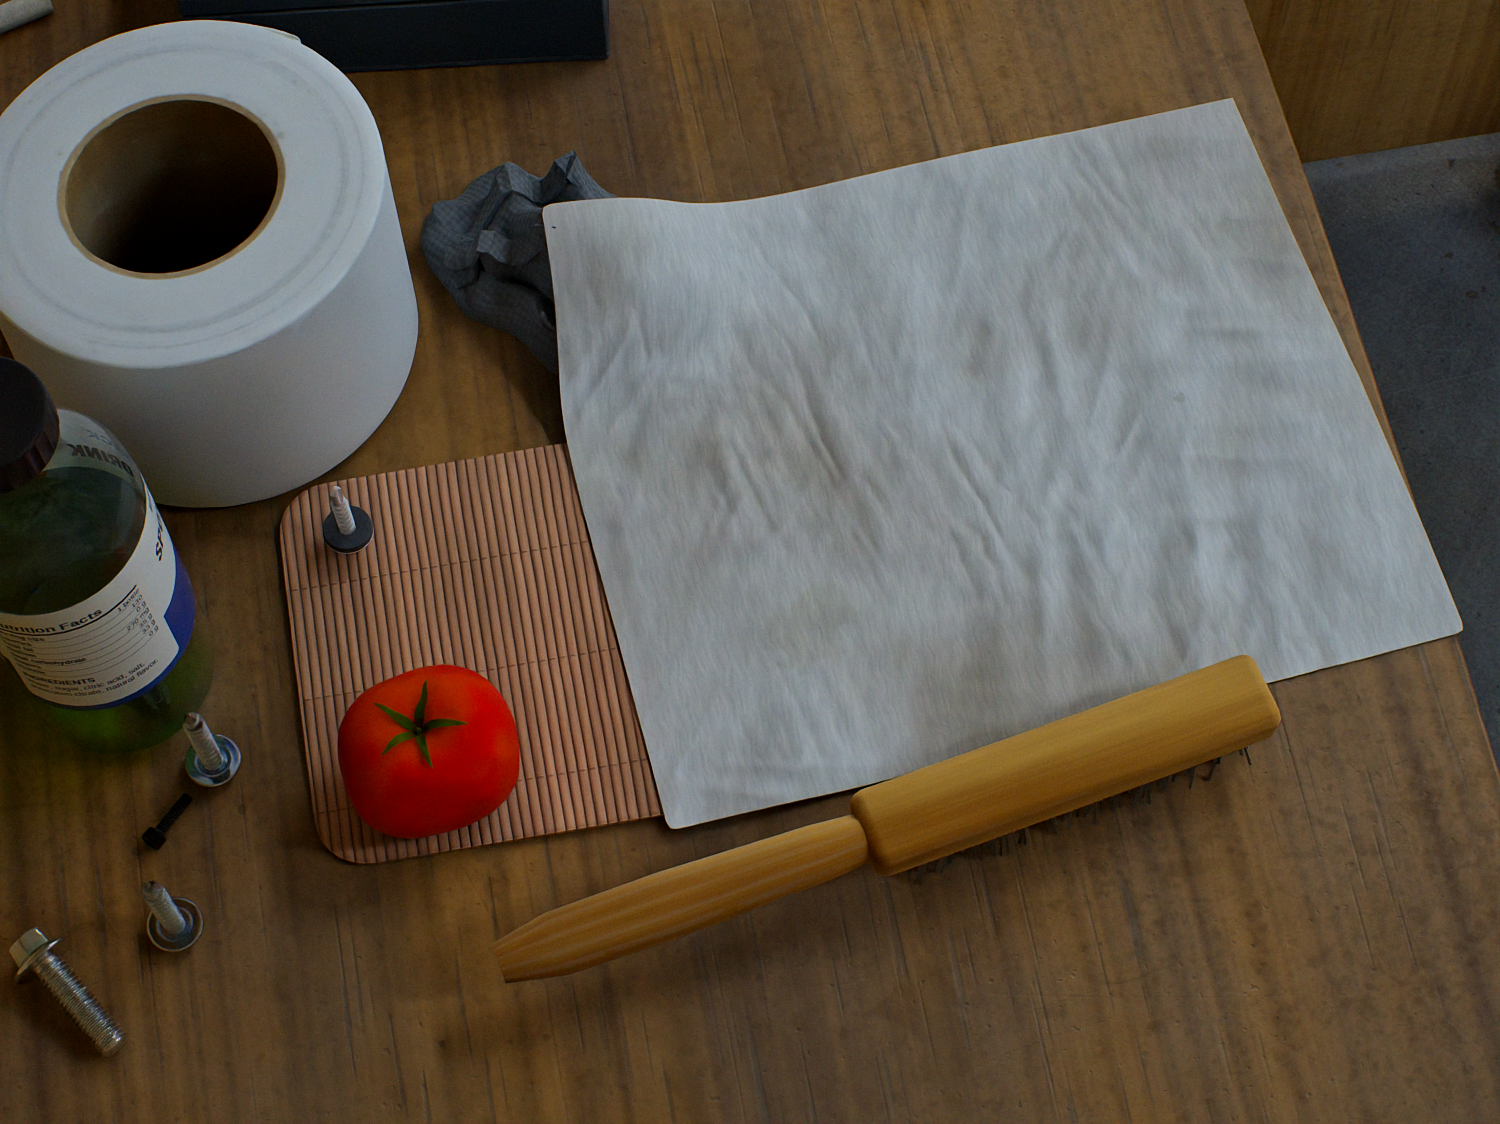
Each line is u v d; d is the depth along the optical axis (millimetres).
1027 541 1000
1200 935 933
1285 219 1063
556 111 1092
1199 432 1020
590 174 1078
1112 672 976
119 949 936
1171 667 977
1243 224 1062
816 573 995
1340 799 955
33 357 939
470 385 1036
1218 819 953
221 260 933
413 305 1030
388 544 1002
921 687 974
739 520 1003
